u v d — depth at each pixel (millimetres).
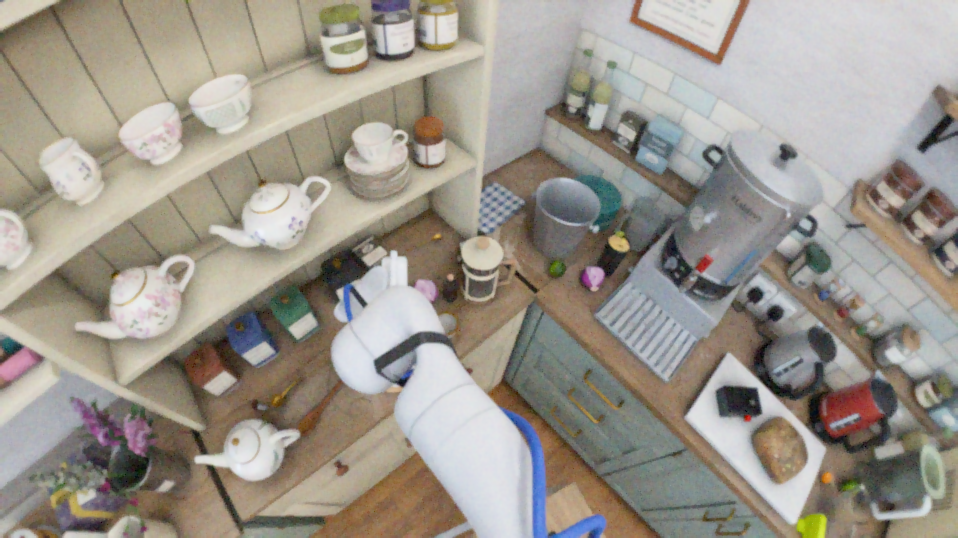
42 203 388
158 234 628
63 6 289
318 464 793
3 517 553
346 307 448
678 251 930
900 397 720
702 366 967
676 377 948
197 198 650
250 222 628
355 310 477
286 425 836
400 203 812
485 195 1292
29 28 272
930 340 662
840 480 758
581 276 1079
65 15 298
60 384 619
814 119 718
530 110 1273
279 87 546
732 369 934
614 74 1122
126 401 777
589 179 1240
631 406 1027
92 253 535
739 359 981
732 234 751
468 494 222
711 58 838
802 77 687
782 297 937
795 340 842
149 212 586
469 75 735
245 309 946
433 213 1241
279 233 640
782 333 1015
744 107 858
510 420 280
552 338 1184
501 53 980
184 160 437
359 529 1432
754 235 714
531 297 1075
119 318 507
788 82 723
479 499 216
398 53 586
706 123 973
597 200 1056
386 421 955
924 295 643
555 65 1179
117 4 341
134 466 665
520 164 1409
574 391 1282
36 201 395
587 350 1019
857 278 801
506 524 201
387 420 955
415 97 881
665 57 957
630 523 1474
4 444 547
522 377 1570
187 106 522
